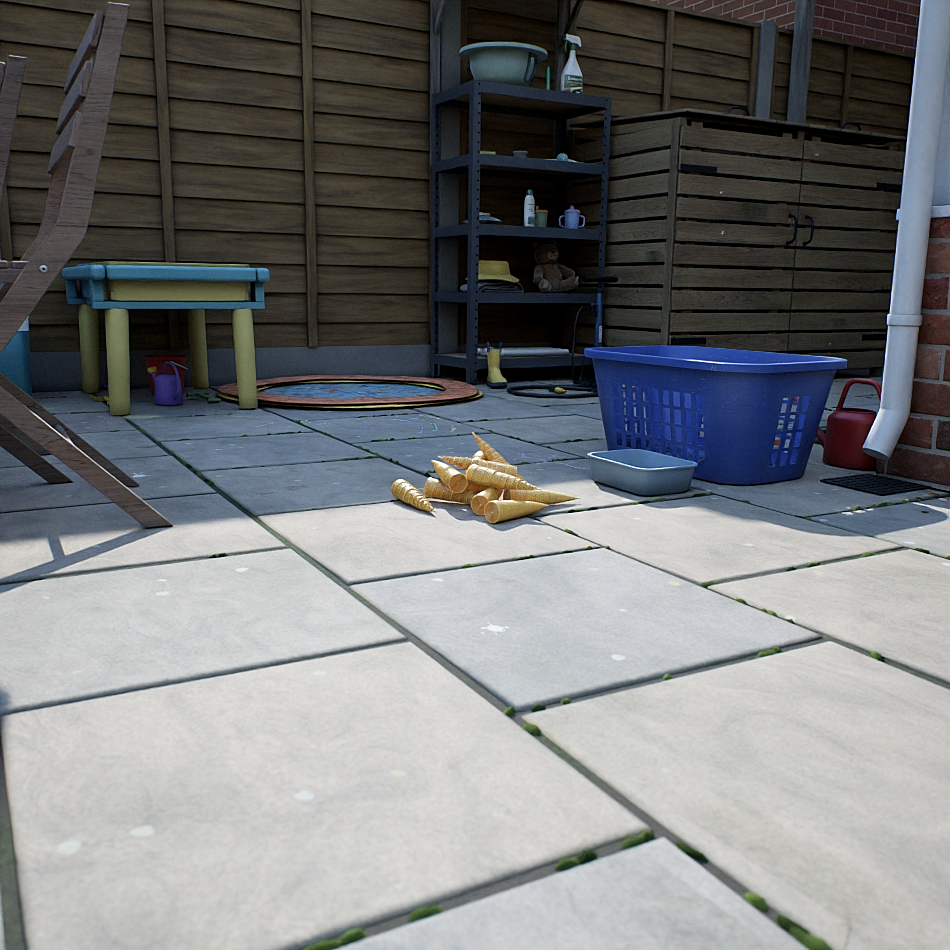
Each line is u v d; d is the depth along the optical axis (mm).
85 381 3577
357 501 1854
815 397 2060
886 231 4539
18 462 2205
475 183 3893
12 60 1780
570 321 4624
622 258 4229
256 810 759
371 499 1874
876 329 4632
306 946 610
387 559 1460
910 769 841
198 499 1860
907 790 806
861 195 4395
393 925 631
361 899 651
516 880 681
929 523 1738
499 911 642
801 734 904
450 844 717
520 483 1753
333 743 873
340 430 2766
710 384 2002
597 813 763
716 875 690
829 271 4625
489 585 1340
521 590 1319
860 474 2156
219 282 3068
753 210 4090
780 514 1790
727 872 693
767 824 751
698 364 1995
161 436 2608
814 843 727
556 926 628
